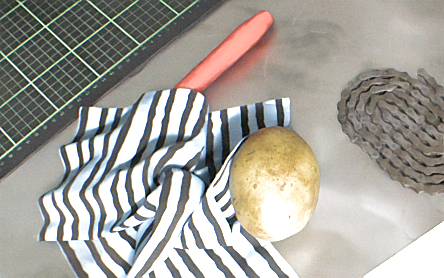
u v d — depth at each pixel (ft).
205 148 1.720
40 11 1.952
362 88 1.789
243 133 1.750
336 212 1.648
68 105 1.794
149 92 1.748
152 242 1.439
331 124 1.762
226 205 1.569
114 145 1.624
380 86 1.786
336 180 1.688
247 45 1.830
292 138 1.522
